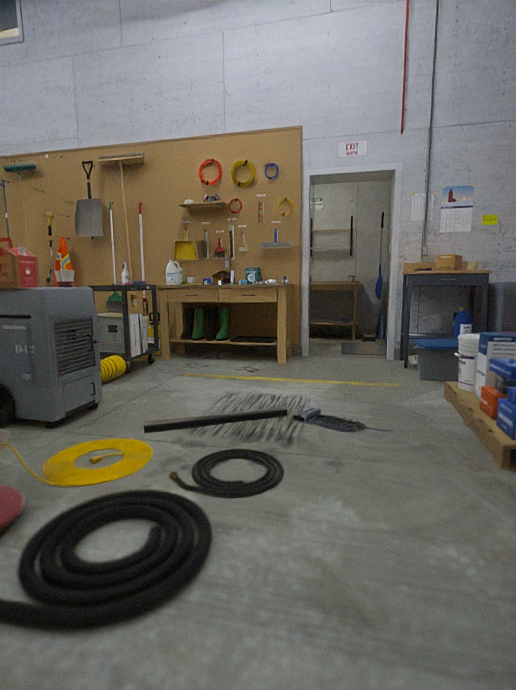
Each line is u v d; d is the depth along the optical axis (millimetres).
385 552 1288
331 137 4268
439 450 2060
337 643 965
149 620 1036
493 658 924
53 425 2415
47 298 2296
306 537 1367
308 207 4422
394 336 4413
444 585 1146
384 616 1042
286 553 1287
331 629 1004
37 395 2375
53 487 1717
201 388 3310
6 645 967
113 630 1007
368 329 6495
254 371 3926
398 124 4099
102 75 4768
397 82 4043
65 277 2539
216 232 4701
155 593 1074
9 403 1819
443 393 3103
